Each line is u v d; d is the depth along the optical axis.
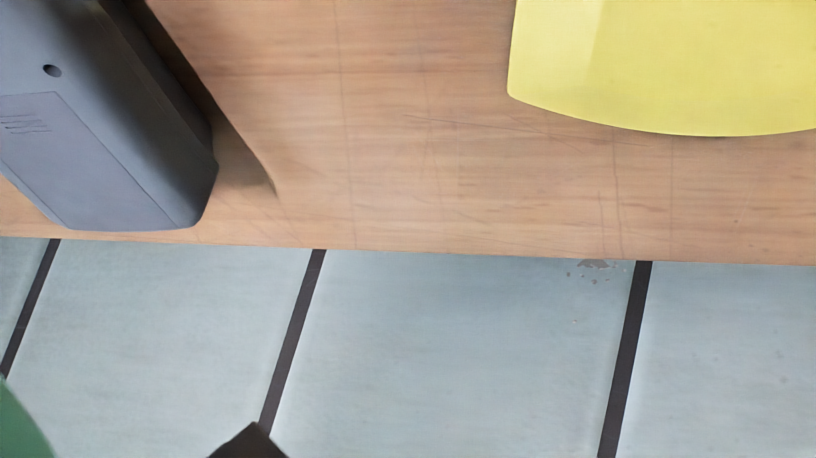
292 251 0.435
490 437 0.379
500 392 0.385
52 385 0.437
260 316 0.426
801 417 0.352
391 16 0.298
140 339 0.436
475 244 0.370
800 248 0.335
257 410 0.409
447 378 0.393
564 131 0.319
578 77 0.293
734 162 0.313
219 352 0.423
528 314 0.396
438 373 0.395
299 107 0.336
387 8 0.296
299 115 0.339
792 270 0.376
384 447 0.387
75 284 0.457
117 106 0.306
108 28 0.301
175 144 0.327
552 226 0.354
